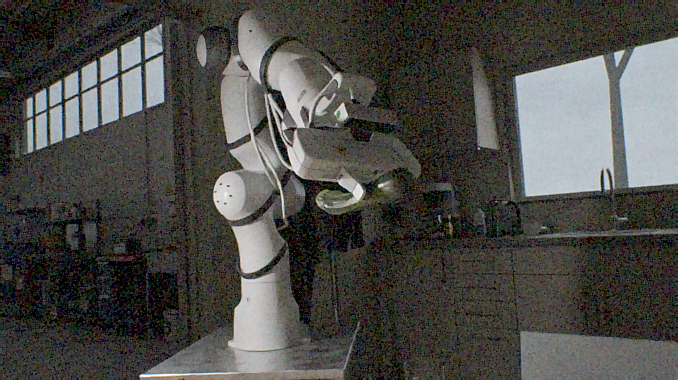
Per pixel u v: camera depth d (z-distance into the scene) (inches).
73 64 309.51
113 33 275.60
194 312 97.08
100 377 155.44
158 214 242.30
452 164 143.08
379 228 134.46
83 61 305.41
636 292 93.11
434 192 130.72
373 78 138.89
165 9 97.79
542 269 104.02
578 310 99.42
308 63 32.69
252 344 43.54
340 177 26.88
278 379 36.68
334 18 128.61
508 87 136.00
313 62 32.98
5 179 382.31
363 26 137.68
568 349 37.15
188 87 100.06
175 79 102.85
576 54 125.13
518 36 131.75
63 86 326.03
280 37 39.13
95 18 290.11
